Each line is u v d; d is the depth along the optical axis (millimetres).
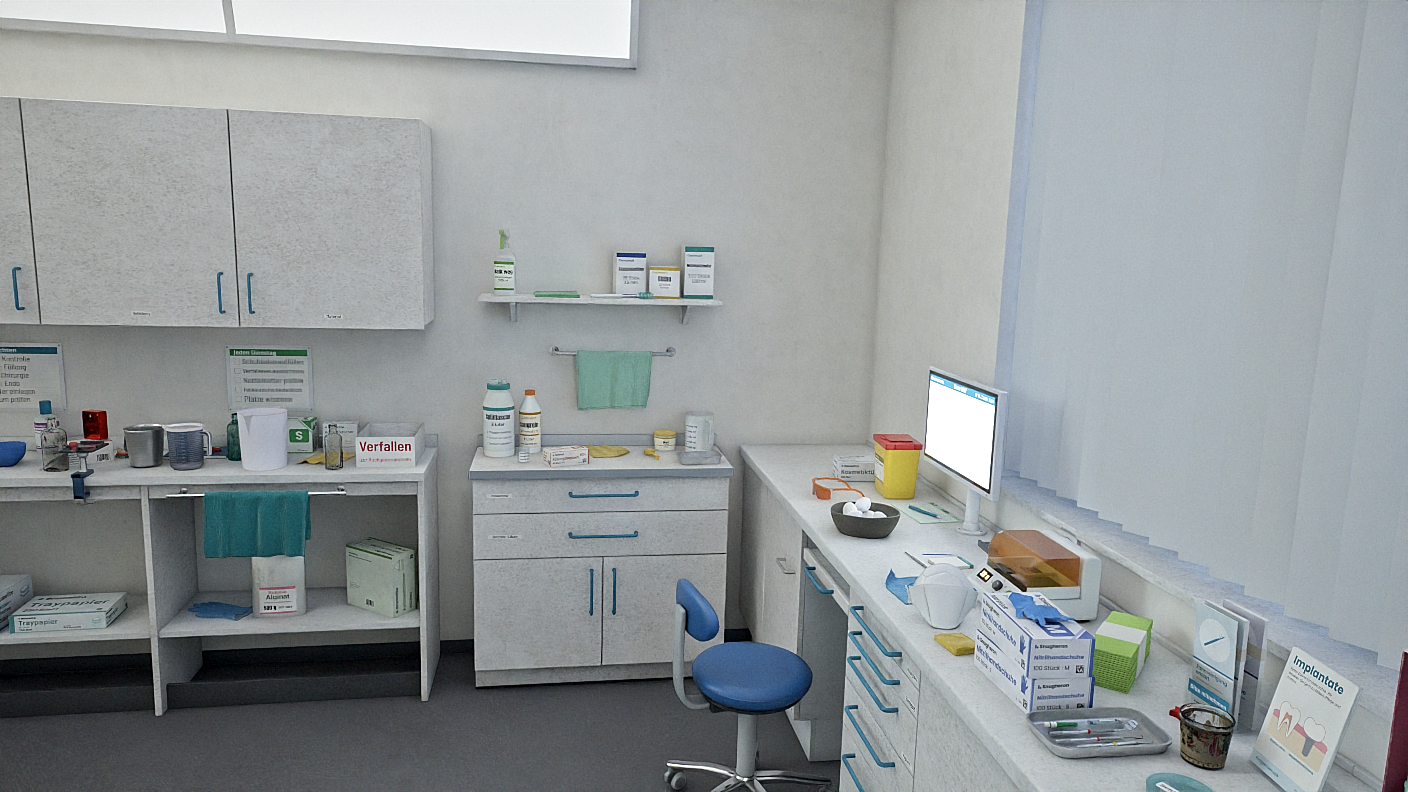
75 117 3070
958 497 3131
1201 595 1977
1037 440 2767
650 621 3598
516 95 3569
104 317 3180
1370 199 1653
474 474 3379
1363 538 1660
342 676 3480
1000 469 2554
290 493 3232
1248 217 1949
